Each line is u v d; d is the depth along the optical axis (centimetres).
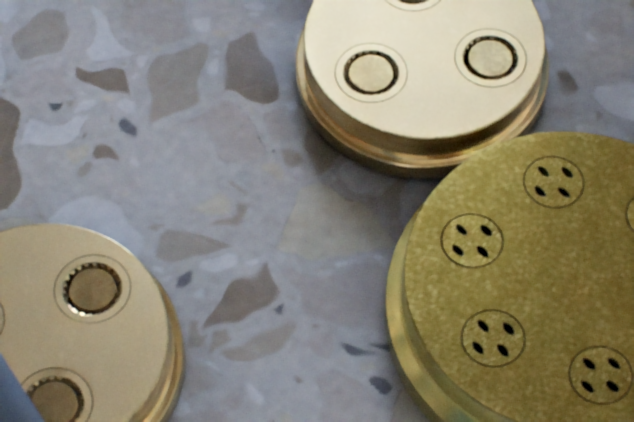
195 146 36.8
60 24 38.4
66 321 33.0
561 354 31.9
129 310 33.1
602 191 33.6
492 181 33.7
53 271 33.5
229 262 35.3
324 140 36.8
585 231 33.2
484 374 31.7
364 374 34.0
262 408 33.7
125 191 36.2
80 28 38.4
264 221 35.8
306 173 36.4
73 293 33.3
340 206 36.0
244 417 33.6
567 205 33.5
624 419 31.2
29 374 32.4
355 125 35.4
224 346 34.4
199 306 34.9
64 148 36.8
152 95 37.4
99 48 38.1
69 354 32.6
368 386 33.9
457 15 36.4
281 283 35.1
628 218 33.3
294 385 34.0
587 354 31.8
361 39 36.2
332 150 36.7
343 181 36.3
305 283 35.1
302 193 36.1
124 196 36.2
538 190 36.1
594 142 34.2
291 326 34.6
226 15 38.5
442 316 32.3
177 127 37.0
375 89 35.5
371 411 33.6
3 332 32.9
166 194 36.2
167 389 33.3
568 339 32.0
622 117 37.0
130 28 38.3
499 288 32.6
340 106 35.3
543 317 32.2
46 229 34.0
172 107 37.3
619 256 32.9
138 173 36.4
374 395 33.8
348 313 34.7
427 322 32.2
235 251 35.5
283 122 37.0
